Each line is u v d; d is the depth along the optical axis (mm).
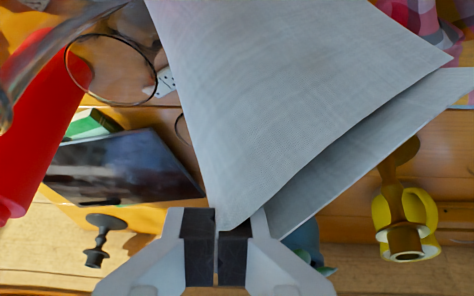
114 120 381
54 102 258
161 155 395
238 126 104
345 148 122
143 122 379
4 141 220
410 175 430
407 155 380
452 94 104
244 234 85
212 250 85
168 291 81
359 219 557
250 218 92
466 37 250
